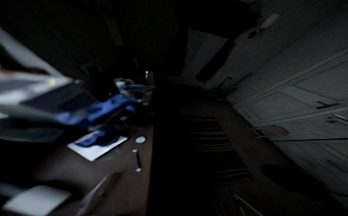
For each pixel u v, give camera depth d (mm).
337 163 900
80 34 487
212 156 1078
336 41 924
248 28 1023
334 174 912
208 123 1555
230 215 709
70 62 441
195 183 837
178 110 1716
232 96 2215
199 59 1364
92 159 290
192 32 1023
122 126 427
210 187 832
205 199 759
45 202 193
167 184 795
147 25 935
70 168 273
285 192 906
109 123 428
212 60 1312
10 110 200
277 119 1356
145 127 446
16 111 206
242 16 890
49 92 217
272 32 1080
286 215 767
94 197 235
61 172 262
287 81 1262
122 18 871
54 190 218
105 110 222
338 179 891
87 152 304
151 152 353
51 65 365
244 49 1261
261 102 1590
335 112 907
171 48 1178
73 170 270
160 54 1246
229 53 1304
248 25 935
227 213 715
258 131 1593
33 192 203
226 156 1110
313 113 1037
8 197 212
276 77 1390
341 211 854
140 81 836
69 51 431
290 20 979
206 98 2355
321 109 992
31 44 307
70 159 291
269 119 1454
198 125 1471
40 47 330
